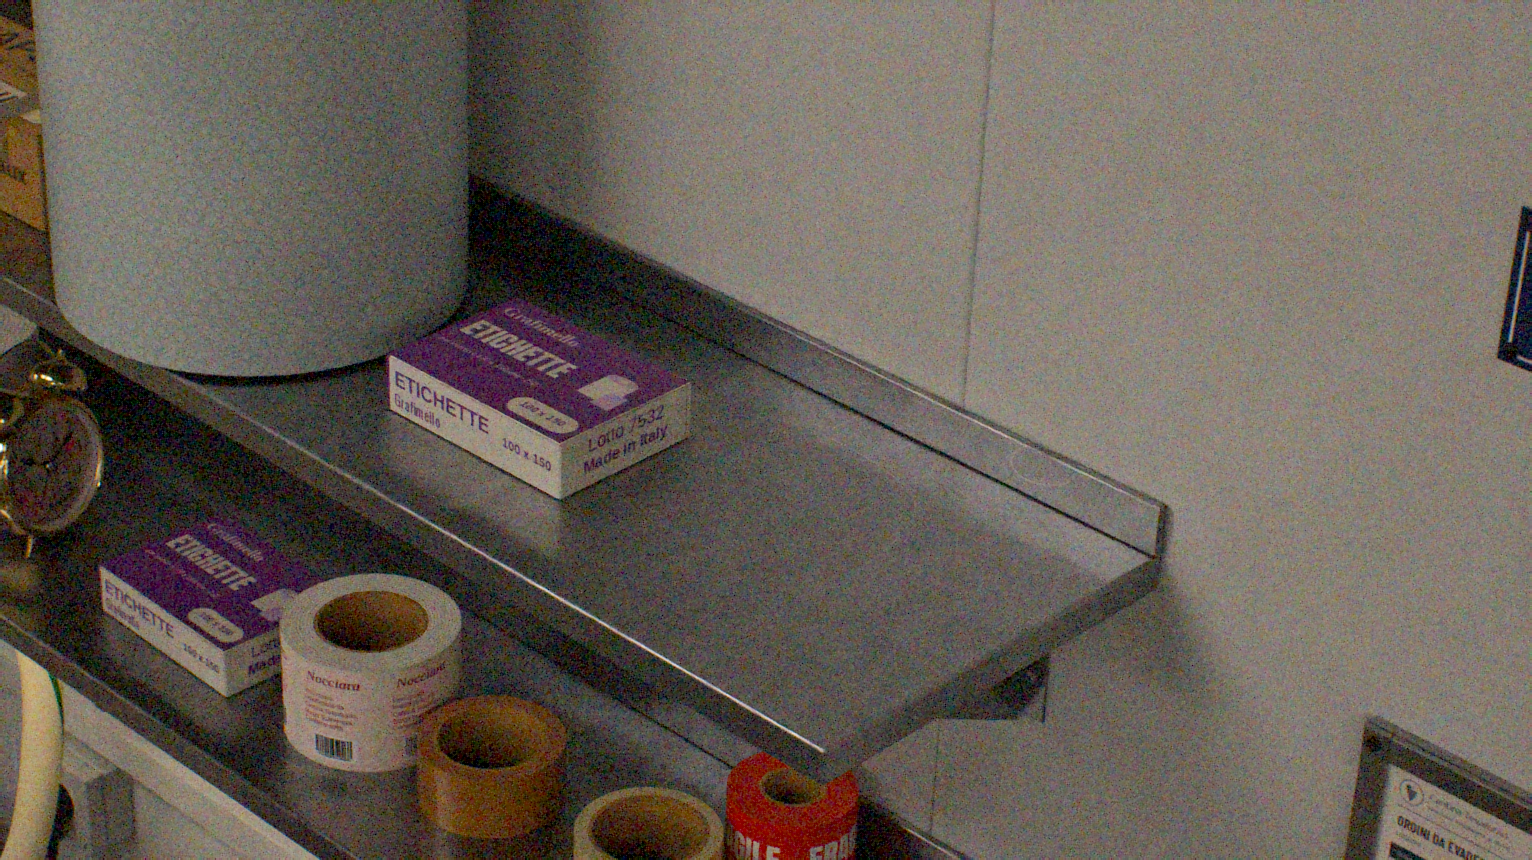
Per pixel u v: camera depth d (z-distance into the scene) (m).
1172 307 1.891
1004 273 1.977
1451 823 1.862
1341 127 1.762
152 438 2.696
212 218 2.048
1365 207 1.769
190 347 2.096
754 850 2.180
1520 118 1.680
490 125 2.281
